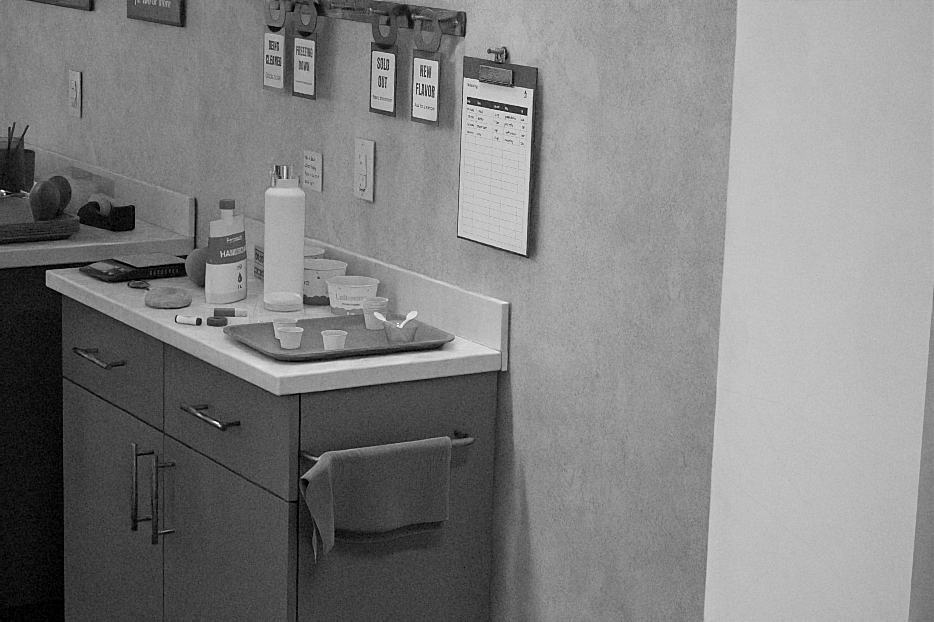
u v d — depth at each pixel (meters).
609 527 3.446
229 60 4.490
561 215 3.490
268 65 4.281
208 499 3.756
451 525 3.674
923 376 0.324
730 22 3.084
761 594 0.362
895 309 0.328
